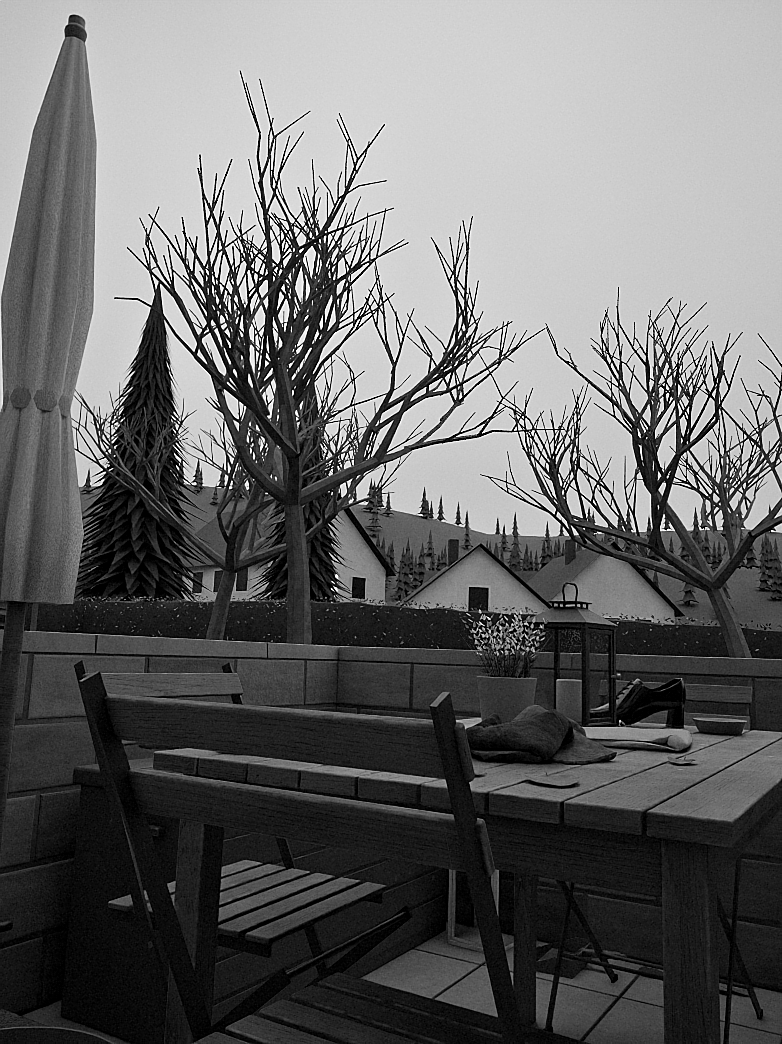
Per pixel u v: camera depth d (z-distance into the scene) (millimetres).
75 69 1925
